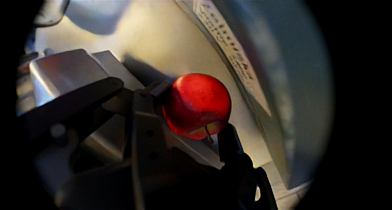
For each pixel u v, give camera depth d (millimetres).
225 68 121
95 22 111
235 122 160
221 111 77
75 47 133
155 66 134
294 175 58
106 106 58
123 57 133
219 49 75
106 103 56
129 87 110
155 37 115
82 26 114
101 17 107
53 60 53
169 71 135
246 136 174
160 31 111
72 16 106
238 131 169
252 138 174
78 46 131
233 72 85
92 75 79
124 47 126
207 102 75
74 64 68
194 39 111
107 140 64
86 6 99
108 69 98
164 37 114
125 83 108
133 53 129
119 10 102
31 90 104
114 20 109
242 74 56
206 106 75
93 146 66
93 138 59
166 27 108
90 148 71
